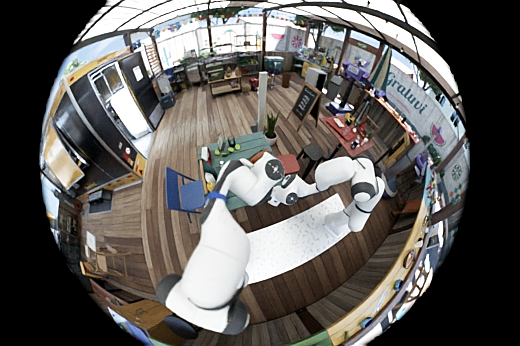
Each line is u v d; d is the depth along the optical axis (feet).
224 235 0.665
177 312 0.241
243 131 7.811
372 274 1.912
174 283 0.426
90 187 3.387
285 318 1.957
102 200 4.212
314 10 5.083
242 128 7.973
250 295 2.925
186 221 4.673
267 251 2.316
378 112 7.540
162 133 7.948
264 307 2.531
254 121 8.388
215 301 0.319
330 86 10.093
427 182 1.987
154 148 7.099
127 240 3.412
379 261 2.292
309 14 6.900
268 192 1.313
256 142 4.055
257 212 5.115
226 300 0.359
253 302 2.705
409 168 5.105
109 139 3.165
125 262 2.542
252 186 1.251
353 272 2.931
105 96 4.290
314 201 5.279
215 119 8.575
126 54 3.087
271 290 3.061
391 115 6.164
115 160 3.694
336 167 1.366
